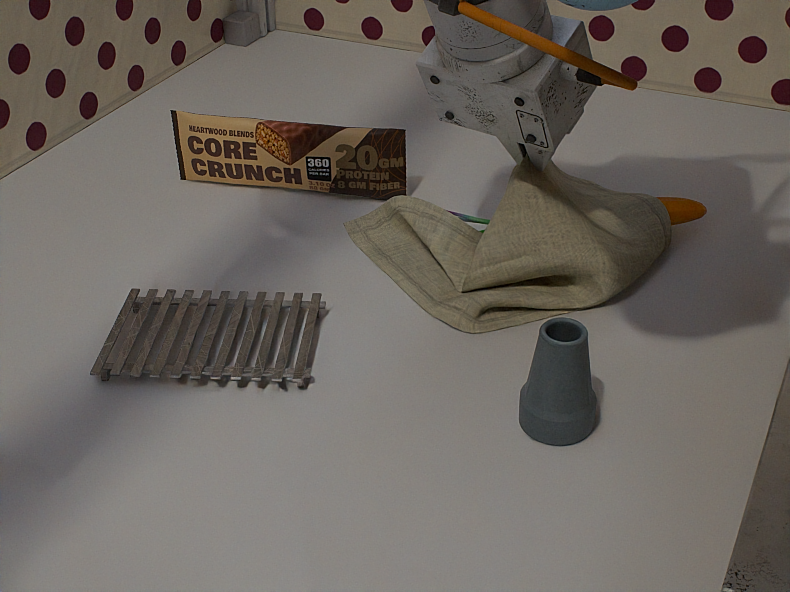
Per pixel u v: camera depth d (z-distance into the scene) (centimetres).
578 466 58.7
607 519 55.4
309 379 65.5
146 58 101.7
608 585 51.8
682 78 99.1
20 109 88.4
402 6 108.0
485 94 63.7
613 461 59.0
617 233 73.6
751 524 53.5
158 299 71.2
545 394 58.8
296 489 57.6
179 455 60.0
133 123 96.6
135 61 100.4
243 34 110.9
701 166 87.8
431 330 69.5
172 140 93.6
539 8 60.7
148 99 101.0
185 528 55.4
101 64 96.1
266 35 114.5
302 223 81.2
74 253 78.2
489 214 81.8
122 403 63.9
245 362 65.2
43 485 58.2
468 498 56.8
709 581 51.9
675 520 55.2
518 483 57.7
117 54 97.8
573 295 71.8
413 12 107.8
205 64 108.0
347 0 110.4
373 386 64.8
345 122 96.0
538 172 71.9
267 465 59.2
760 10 93.0
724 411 62.3
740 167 87.5
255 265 76.4
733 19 94.4
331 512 56.1
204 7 108.2
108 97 98.0
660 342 68.0
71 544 54.6
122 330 70.1
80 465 59.5
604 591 51.5
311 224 81.0
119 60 98.3
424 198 84.1
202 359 65.4
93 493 57.6
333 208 83.0
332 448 60.3
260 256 77.4
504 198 71.2
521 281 73.2
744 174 86.5
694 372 65.4
